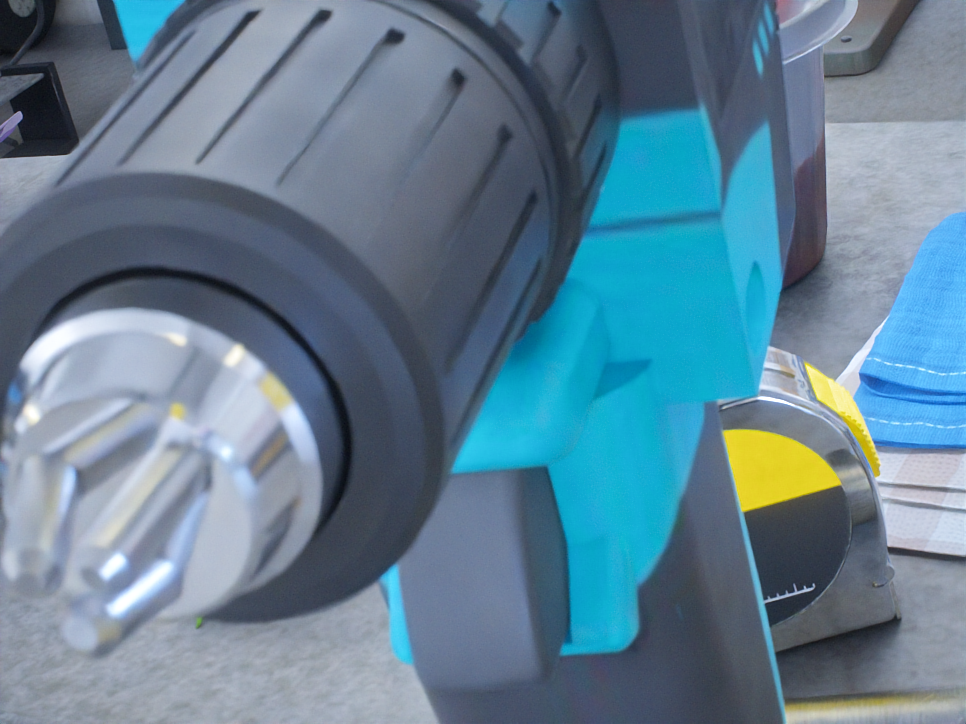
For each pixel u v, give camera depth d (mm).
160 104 168
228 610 170
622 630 231
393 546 164
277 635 515
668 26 213
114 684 512
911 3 3447
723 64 233
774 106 265
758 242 242
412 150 171
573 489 231
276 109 165
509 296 178
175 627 529
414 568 223
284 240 153
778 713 283
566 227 199
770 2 271
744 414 432
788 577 450
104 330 152
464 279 167
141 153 159
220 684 501
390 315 155
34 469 150
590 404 223
